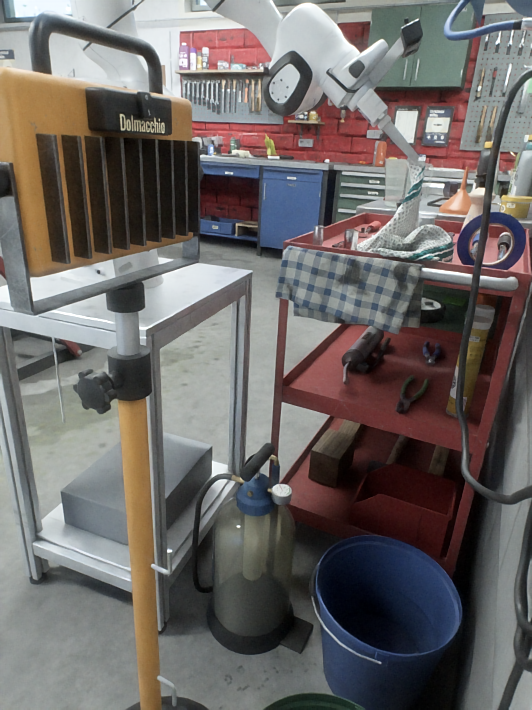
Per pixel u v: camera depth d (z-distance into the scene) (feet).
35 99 1.184
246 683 3.381
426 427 3.446
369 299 3.029
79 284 3.410
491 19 12.888
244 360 4.236
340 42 2.903
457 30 12.633
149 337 2.742
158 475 3.174
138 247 1.628
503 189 7.147
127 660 3.490
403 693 3.017
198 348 8.720
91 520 3.855
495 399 3.161
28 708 3.181
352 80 2.883
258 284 12.875
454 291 7.168
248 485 3.320
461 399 1.583
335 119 15.488
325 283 3.142
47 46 1.220
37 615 3.782
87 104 1.313
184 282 3.604
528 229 4.549
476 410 3.870
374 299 3.021
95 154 1.335
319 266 3.112
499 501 1.251
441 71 13.072
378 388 4.143
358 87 2.949
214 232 17.101
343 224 4.560
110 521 3.775
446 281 2.824
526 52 12.797
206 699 3.274
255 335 9.453
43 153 1.210
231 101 16.661
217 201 18.299
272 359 8.438
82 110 1.312
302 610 3.923
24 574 4.122
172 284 3.539
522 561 1.221
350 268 3.026
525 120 13.273
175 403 6.878
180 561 3.748
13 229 1.224
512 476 2.920
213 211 18.458
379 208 5.323
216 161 15.264
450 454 5.268
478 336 3.486
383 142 13.265
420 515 3.869
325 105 15.479
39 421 6.284
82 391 1.632
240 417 4.450
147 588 2.155
